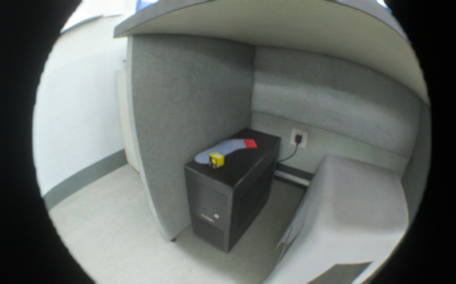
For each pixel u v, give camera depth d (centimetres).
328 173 33.2
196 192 52.6
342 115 65.8
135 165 94.2
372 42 15.6
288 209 82.7
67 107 59.0
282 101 79.1
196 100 54.7
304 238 24.6
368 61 35.8
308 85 70.2
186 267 51.1
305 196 45.9
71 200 61.9
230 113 74.2
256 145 65.3
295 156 93.7
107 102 84.5
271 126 96.0
